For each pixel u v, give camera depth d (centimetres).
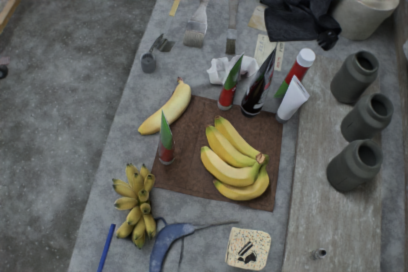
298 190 77.1
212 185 76.9
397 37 98.6
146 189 69.2
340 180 73.2
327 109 86.2
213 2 98.6
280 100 87.5
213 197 75.8
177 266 69.9
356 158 66.7
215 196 76.0
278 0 92.8
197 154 79.4
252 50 92.9
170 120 78.7
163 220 71.9
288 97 76.5
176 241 71.9
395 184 81.6
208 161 73.6
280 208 76.7
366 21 89.8
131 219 63.3
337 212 75.9
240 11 98.1
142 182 67.4
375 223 75.6
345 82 80.5
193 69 88.7
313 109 85.7
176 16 95.2
